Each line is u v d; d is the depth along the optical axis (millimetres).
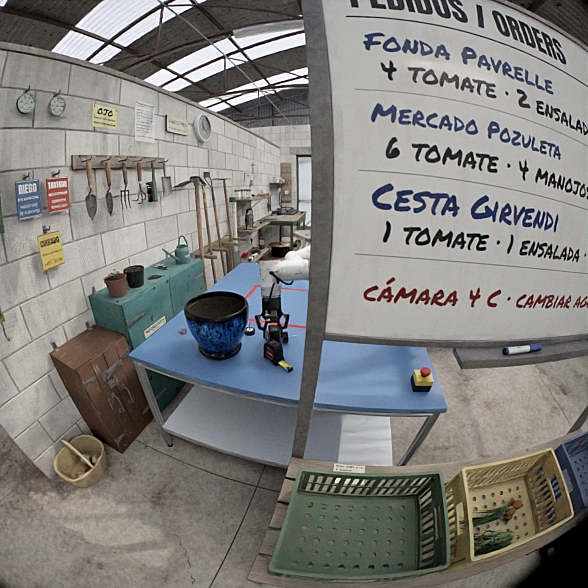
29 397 802
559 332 320
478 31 233
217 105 5609
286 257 1081
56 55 732
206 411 1268
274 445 1044
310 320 525
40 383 884
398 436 1172
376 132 388
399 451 1063
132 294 1276
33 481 679
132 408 1203
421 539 279
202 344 952
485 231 363
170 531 672
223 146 2715
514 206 325
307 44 365
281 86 3204
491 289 383
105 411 1007
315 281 498
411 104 350
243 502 878
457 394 1363
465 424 1086
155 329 1406
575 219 256
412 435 1150
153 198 1633
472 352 406
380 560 267
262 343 1103
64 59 787
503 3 160
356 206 439
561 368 1079
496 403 1136
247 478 1025
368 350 999
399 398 709
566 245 282
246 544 642
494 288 380
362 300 483
